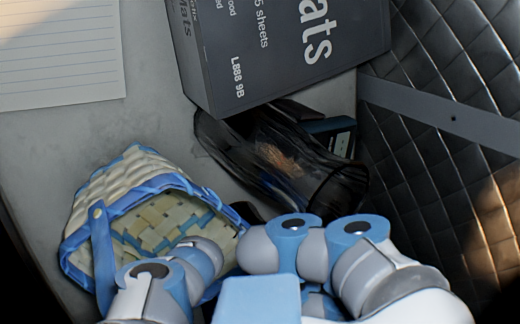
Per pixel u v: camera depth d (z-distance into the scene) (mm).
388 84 458
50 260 368
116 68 361
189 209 420
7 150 336
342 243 91
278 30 326
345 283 78
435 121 381
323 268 95
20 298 1200
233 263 350
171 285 102
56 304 356
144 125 389
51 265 370
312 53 345
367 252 81
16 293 1191
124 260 348
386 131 474
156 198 404
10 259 1169
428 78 389
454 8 334
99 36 350
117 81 363
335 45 356
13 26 317
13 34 318
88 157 371
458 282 320
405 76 427
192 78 353
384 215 488
